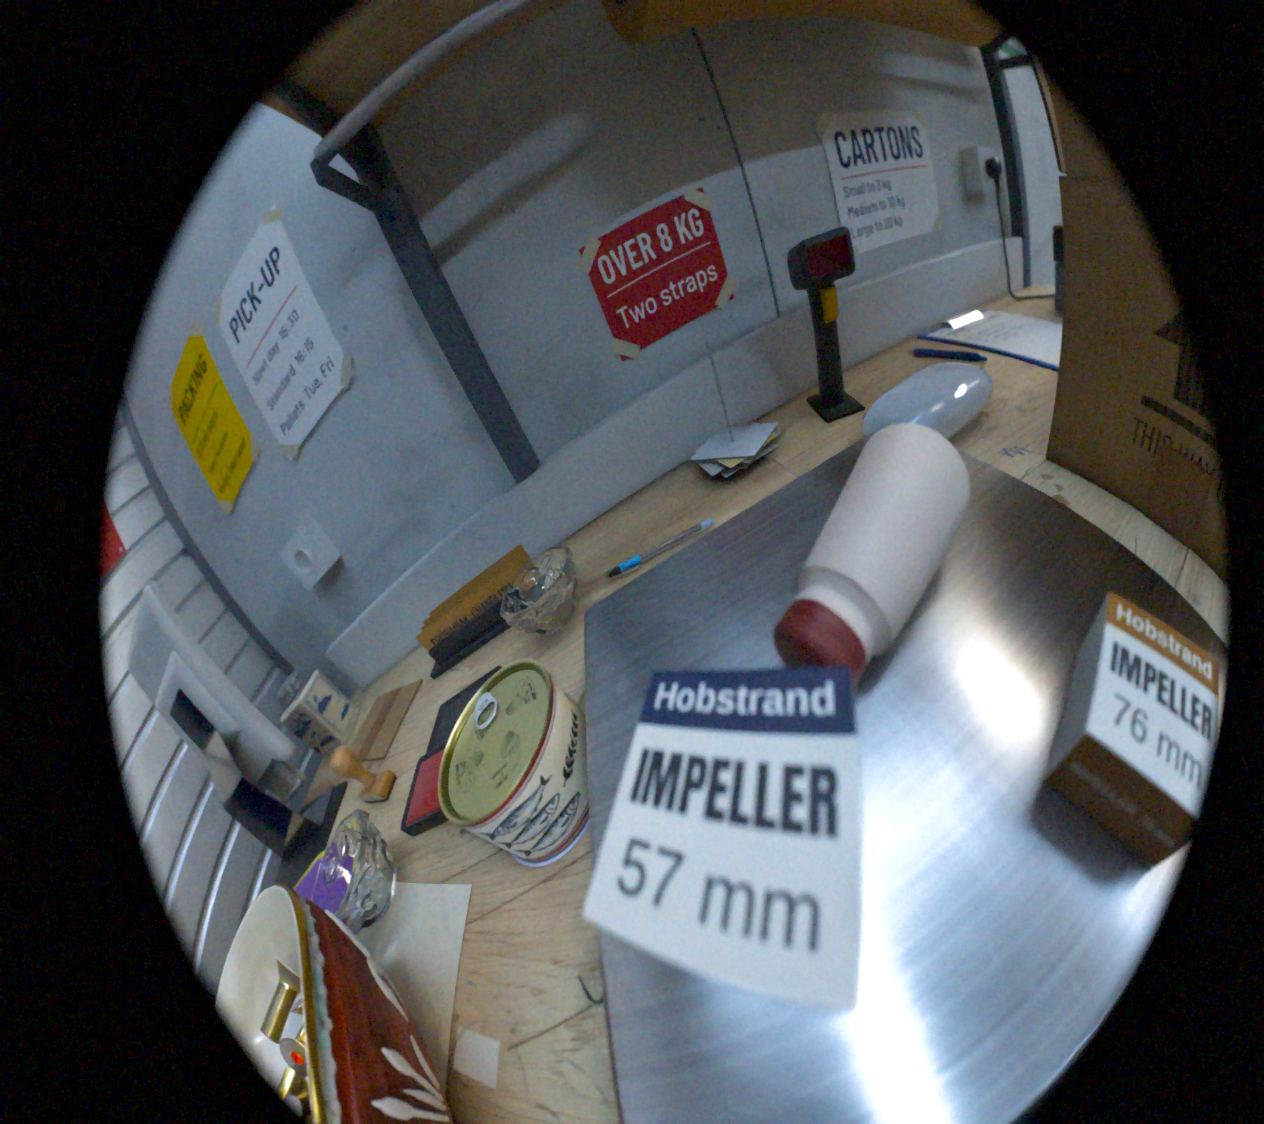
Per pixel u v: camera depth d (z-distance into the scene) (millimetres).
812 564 124
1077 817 53
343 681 590
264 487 364
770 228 402
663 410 458
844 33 232
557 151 301
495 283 366
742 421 493
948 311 457
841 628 106
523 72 233
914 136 325
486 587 397
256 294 230
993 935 52
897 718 109
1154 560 89
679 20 149
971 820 75
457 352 350
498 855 198
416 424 421
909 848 81
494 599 408
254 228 181
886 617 104
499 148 280
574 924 151
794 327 436
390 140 223
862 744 110
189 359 196
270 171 151
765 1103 52
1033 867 56
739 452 386
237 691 241
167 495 255
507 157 289
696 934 64
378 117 183
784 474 354
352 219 256
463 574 500
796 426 421
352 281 296
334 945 80
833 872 60
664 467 501
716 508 371
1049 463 183
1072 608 88
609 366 459
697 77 277
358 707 513
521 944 150
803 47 253
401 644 529
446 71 199
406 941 167
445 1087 93
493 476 492
